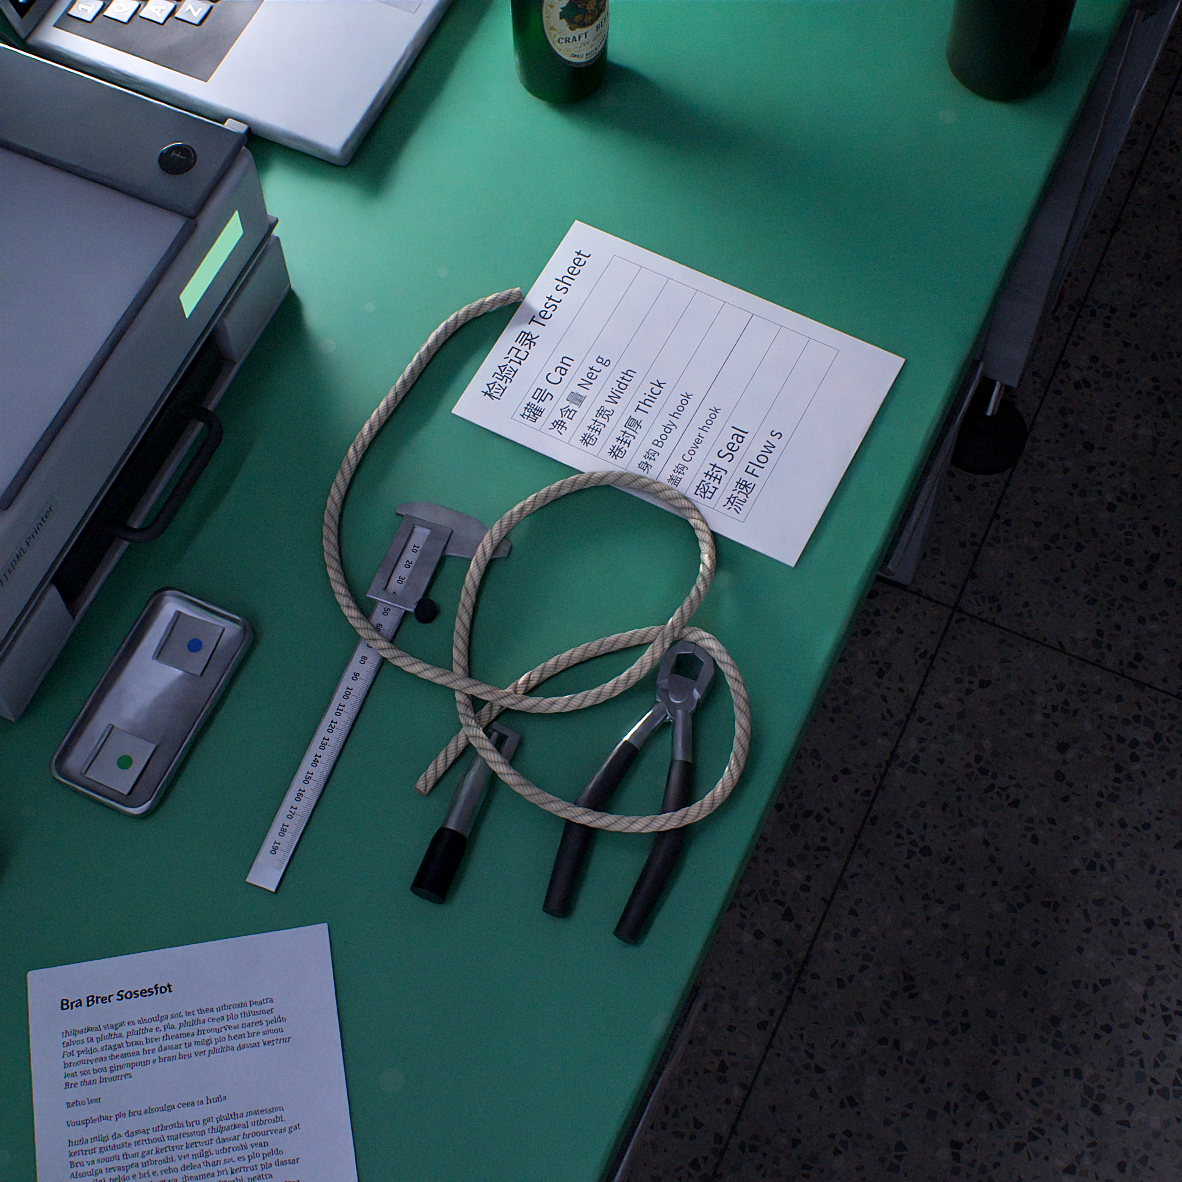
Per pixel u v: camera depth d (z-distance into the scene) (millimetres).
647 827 1007
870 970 1813
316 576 1097
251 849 1028
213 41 1244
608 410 1140
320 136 1211
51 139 1061
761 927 1832
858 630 1963
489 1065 977
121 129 1063
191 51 1241
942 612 1971
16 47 1202
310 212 1205
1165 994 1800
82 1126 965
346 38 1245
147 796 1038
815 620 1082
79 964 1001
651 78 1248
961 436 2031
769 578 1093
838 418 1136
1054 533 2008
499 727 1043
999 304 1828
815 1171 1735
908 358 1155
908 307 1171
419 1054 980
